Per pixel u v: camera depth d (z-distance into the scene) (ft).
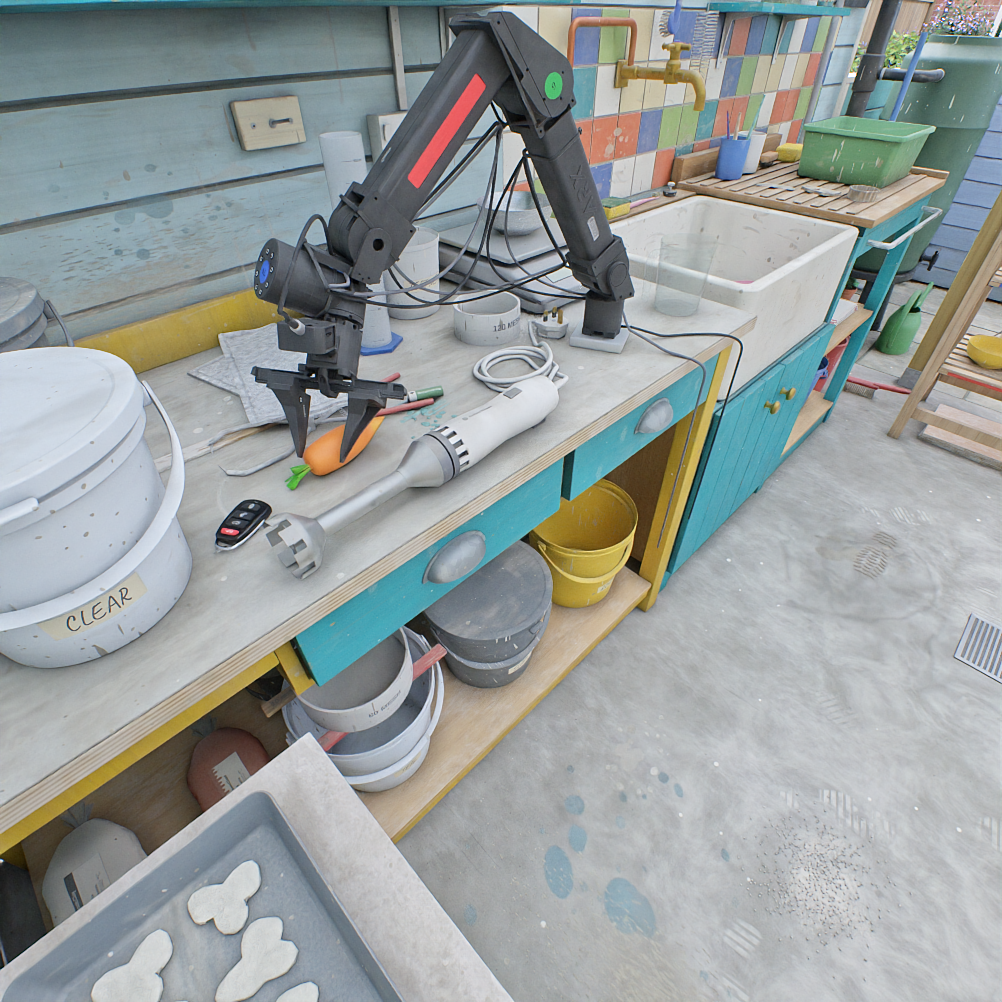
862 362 8.513
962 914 3.240
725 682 4.448
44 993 1.170
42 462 1.087
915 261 8.064
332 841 1.454
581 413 2.356
